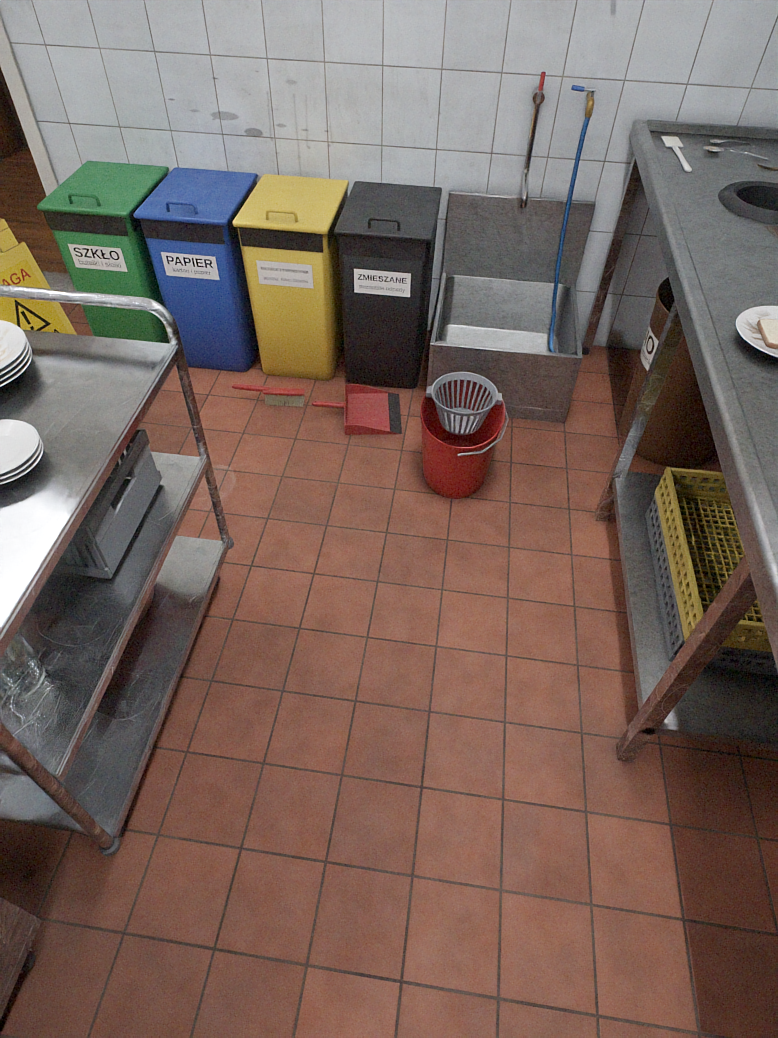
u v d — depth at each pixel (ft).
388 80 7.465
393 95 7.568
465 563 6.913
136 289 8.247
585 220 8.156
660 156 6.866
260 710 5.805
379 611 6.504
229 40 7.395
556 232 8.313
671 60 6.964
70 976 4.516
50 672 4.141
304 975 4.541
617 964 4.611
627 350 9.502
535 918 4.788
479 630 6.379
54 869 4.949
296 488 7.589
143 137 8.301
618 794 5.377
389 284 7.705
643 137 6.945
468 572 6.836
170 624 5.640
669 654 5.422
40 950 4.612
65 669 4.156
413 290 7.722
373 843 5.104
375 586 6.701
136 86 7.878
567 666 6.138
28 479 3.743
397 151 8.003
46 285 8.109
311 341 8.463
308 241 7.444
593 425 8.402
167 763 5.485
